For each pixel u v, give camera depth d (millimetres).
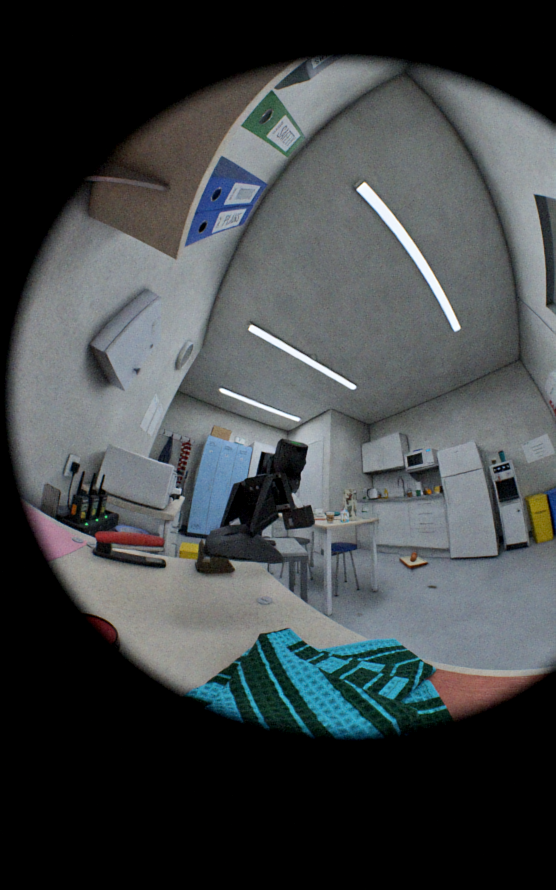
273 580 245
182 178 92
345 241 1120
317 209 897
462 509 1647
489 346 2020
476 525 1449
